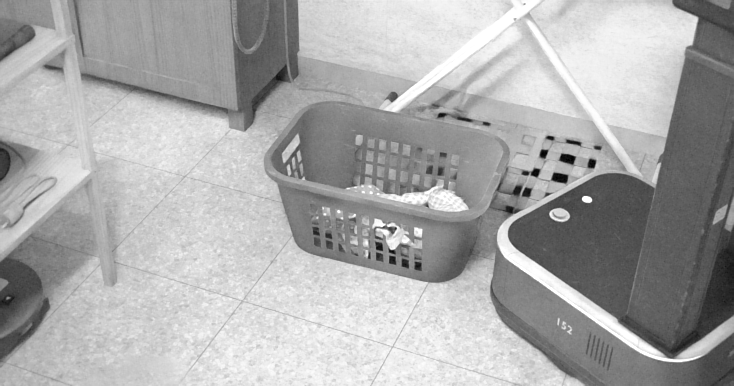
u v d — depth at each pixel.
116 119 3.197
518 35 3.047
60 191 2.300
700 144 1.820
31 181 2.327
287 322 2.496
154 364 2.376
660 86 2.965
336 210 2.760
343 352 2.419
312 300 2.560
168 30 3.007
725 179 1.837
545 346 2.353
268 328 2.478
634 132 3.080
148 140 3.109
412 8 3.133
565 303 2.243
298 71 3.434
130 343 2.429
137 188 2.915
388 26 3.202
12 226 2.198
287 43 3.236
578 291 2.230
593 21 2.931
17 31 2.127
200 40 2.982
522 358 2.415
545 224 2.414
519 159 3.068
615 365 2.193
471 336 2.470
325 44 3.332
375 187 2.801
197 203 2.865
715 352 2.151
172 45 3.034
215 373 2.358
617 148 2.849
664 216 1.954
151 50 3.076
